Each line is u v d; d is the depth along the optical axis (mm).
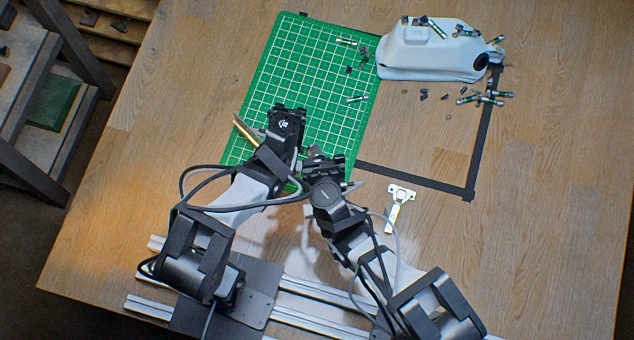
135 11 1989
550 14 1619
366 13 1621
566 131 1514
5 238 2245
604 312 1376
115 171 1484
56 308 2165
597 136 1510
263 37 1599
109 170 1485
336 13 1622
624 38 1596
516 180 1475
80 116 2264
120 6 1995
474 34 1429
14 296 2179
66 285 1398
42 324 2148
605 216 1446
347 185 1231
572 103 1538
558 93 1547
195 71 1569
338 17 1618
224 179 1477
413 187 1470
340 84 1553
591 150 1498
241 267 1373
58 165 2204
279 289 1394
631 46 1589
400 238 1431
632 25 1608
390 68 1526
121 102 1542
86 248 1425
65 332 2139
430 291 960
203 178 1478
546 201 1458
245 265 1375
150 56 1583
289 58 1577
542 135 1511
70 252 1422
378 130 1516
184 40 1597
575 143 1504
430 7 1627
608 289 1392
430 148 1501
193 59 1580
